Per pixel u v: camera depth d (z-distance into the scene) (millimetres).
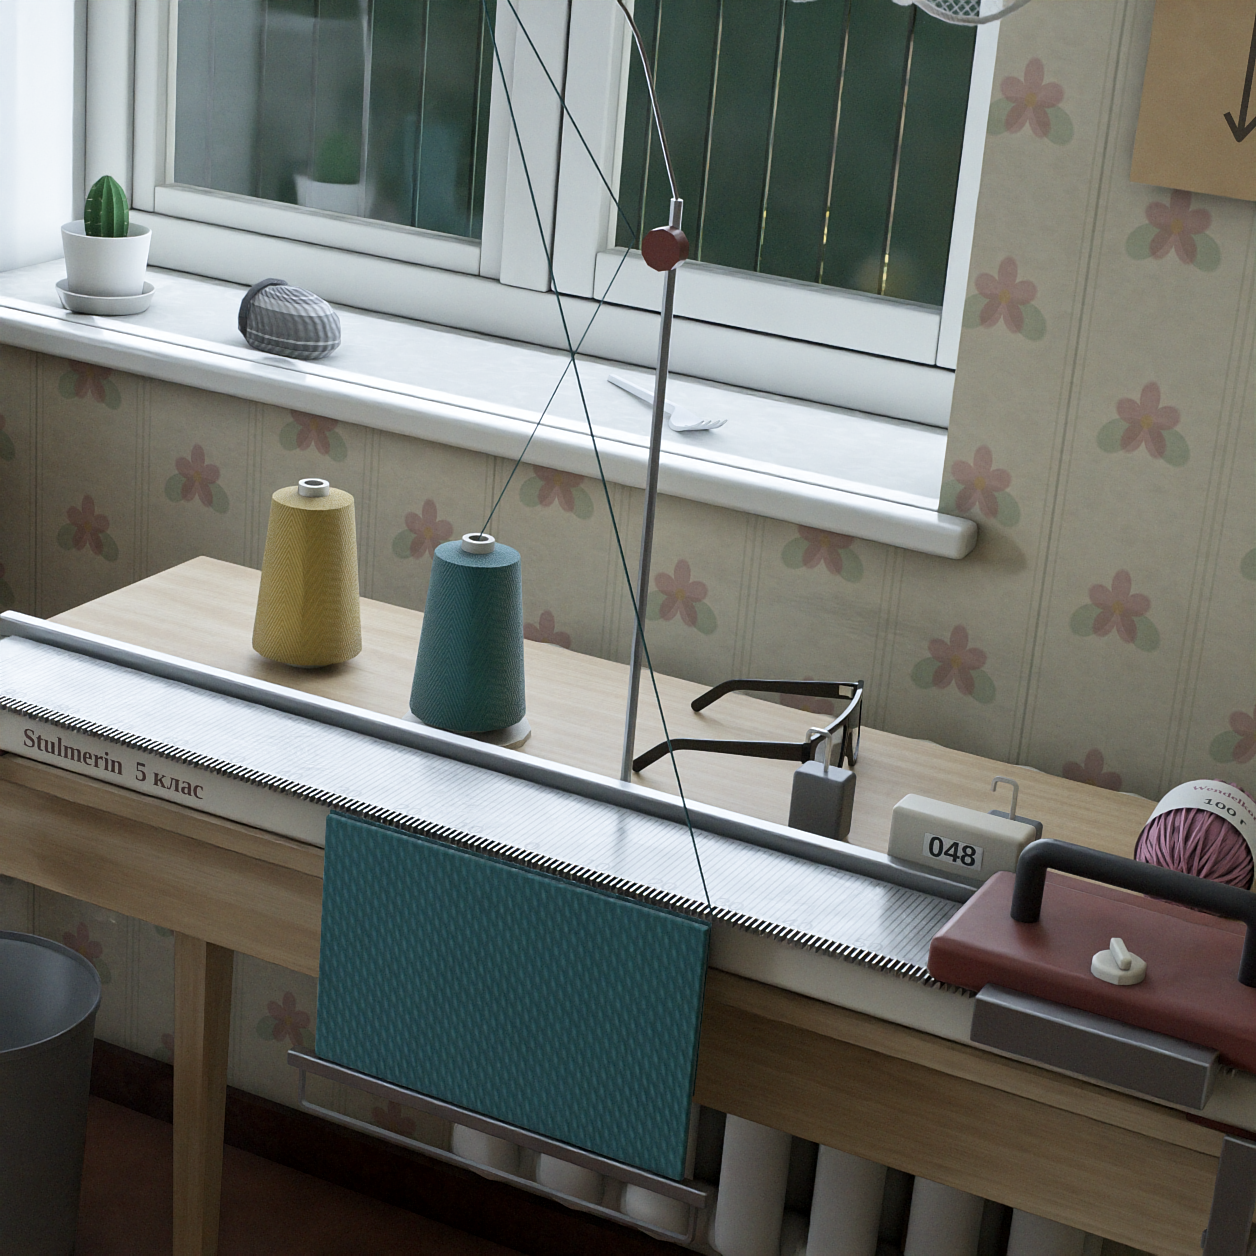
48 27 2747
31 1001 2557
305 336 2508
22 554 2708
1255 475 2092
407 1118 2675
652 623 2384
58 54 2771
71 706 1854
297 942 1883
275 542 2074
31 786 1900
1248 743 2155
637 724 2059
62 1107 2412
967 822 1679
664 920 1629
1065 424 2153
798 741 2053
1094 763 2222
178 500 2596
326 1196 2699
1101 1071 1495
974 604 2233
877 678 2295
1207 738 2170
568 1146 1708
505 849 1686
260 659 2125
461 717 1968
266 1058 2741
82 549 2669
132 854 1933
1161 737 2188
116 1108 2827
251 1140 2760
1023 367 2156
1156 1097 1484
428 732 1836
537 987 1688
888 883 1687
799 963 1617
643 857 1694
